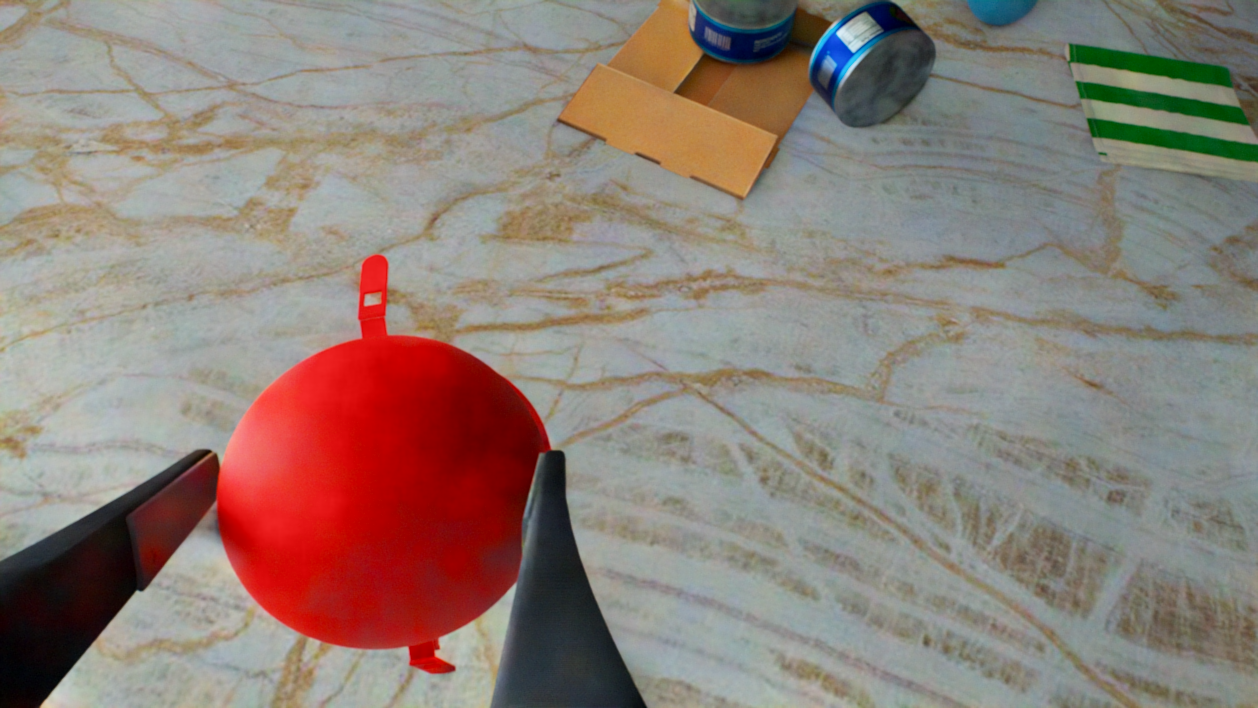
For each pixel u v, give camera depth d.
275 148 0.640
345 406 0.151
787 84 0.734
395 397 0.154
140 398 0.516
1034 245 0.659
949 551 0.511
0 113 0.634
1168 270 0.659
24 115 0.635
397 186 0.631
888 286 0.622
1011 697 0.466
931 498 0.529
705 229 0.636
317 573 0.145
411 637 0.162
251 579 0.151
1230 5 0.883
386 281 0.193
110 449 0.496
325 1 0.743
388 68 0.702
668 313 0.589
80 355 0.528
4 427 0.497
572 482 0.512
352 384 0.155
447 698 0.439
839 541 0.507
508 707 0.092
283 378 0.164
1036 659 0.479
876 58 0.663
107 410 0.509
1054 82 0.778
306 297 0.568
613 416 0.540
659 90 0.696
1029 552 0.515
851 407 0.561
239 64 0.688
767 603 0.482
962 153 0.711
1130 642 0.489
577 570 0.122
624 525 0.500
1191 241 0.679
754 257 0.625
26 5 0.704
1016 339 0.606
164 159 0.624
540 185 0.645
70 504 0.475
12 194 0.593
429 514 0.149
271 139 0.645
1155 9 0.864
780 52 0.743
